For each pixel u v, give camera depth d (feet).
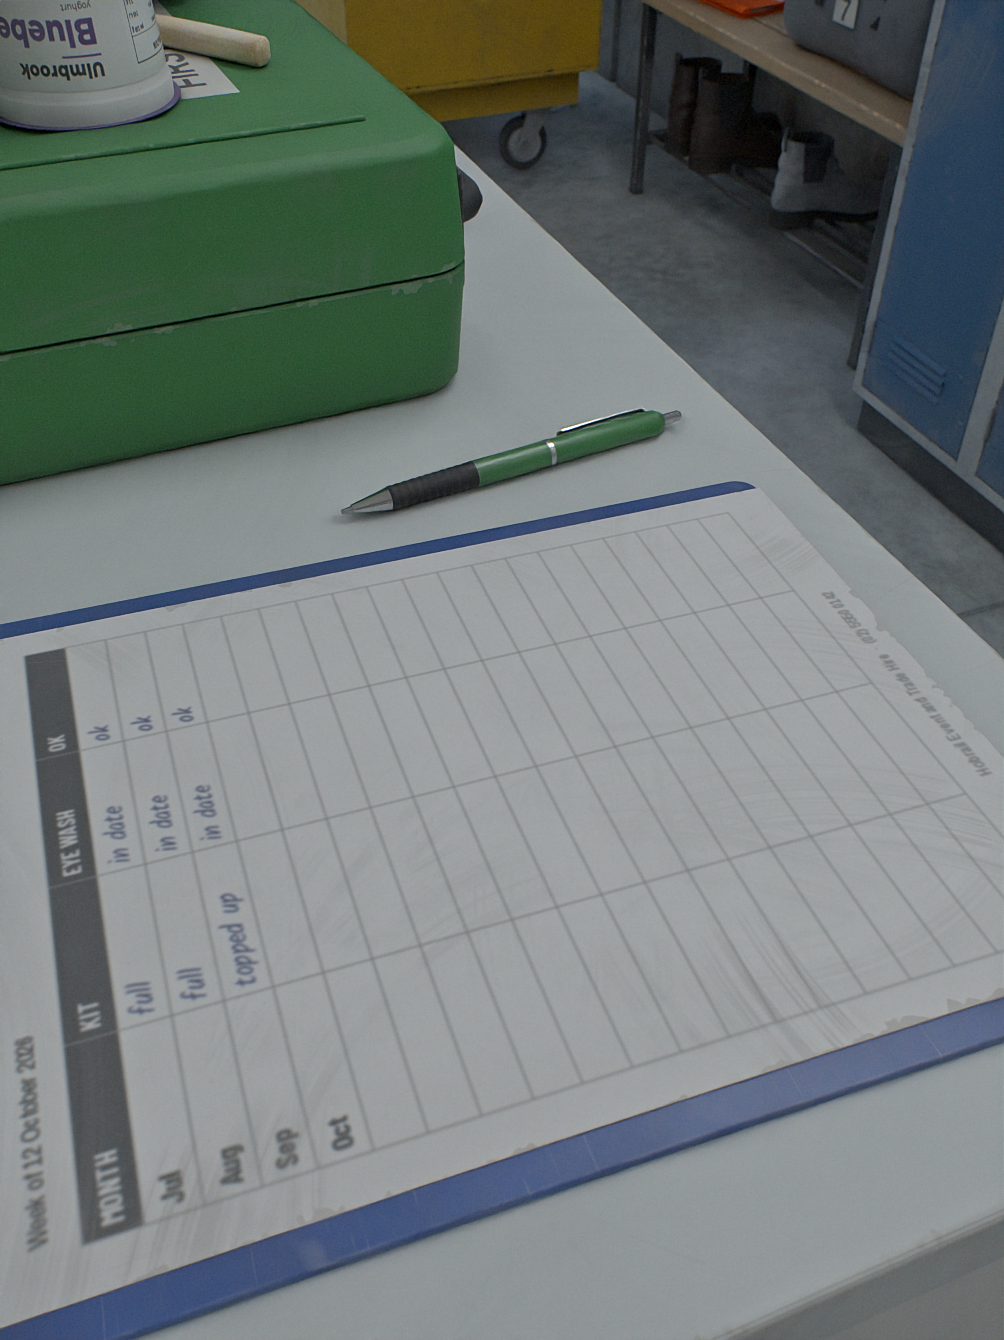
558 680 1.249
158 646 1.286
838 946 1.014
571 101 9.976
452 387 1.710
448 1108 0.907
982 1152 0.899
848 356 7.987
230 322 1.492
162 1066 0.932
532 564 1.392
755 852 1.086
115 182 1.373
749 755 1.173
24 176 1.382
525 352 1.785
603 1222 0.860
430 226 1.526
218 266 1.449
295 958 1.003
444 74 9.199
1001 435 6.116
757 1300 0.823
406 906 1.041
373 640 1.294
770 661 1.272
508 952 1.008
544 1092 0.917
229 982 0.986
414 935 1.020
